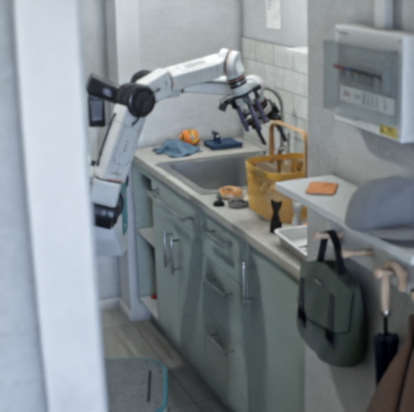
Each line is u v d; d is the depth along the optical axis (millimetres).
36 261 958
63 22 901
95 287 1011
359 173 2203
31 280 981
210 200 3383
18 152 938
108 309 4655
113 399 3209
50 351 992
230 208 3275
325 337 2278
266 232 2997
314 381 2597
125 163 2822
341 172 2289
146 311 4531
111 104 4335
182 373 3960
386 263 2019
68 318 990
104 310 4648
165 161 4003
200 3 4209
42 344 987
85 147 964
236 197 3373
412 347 1918
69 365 1006
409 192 1829
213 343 3386
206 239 3434
